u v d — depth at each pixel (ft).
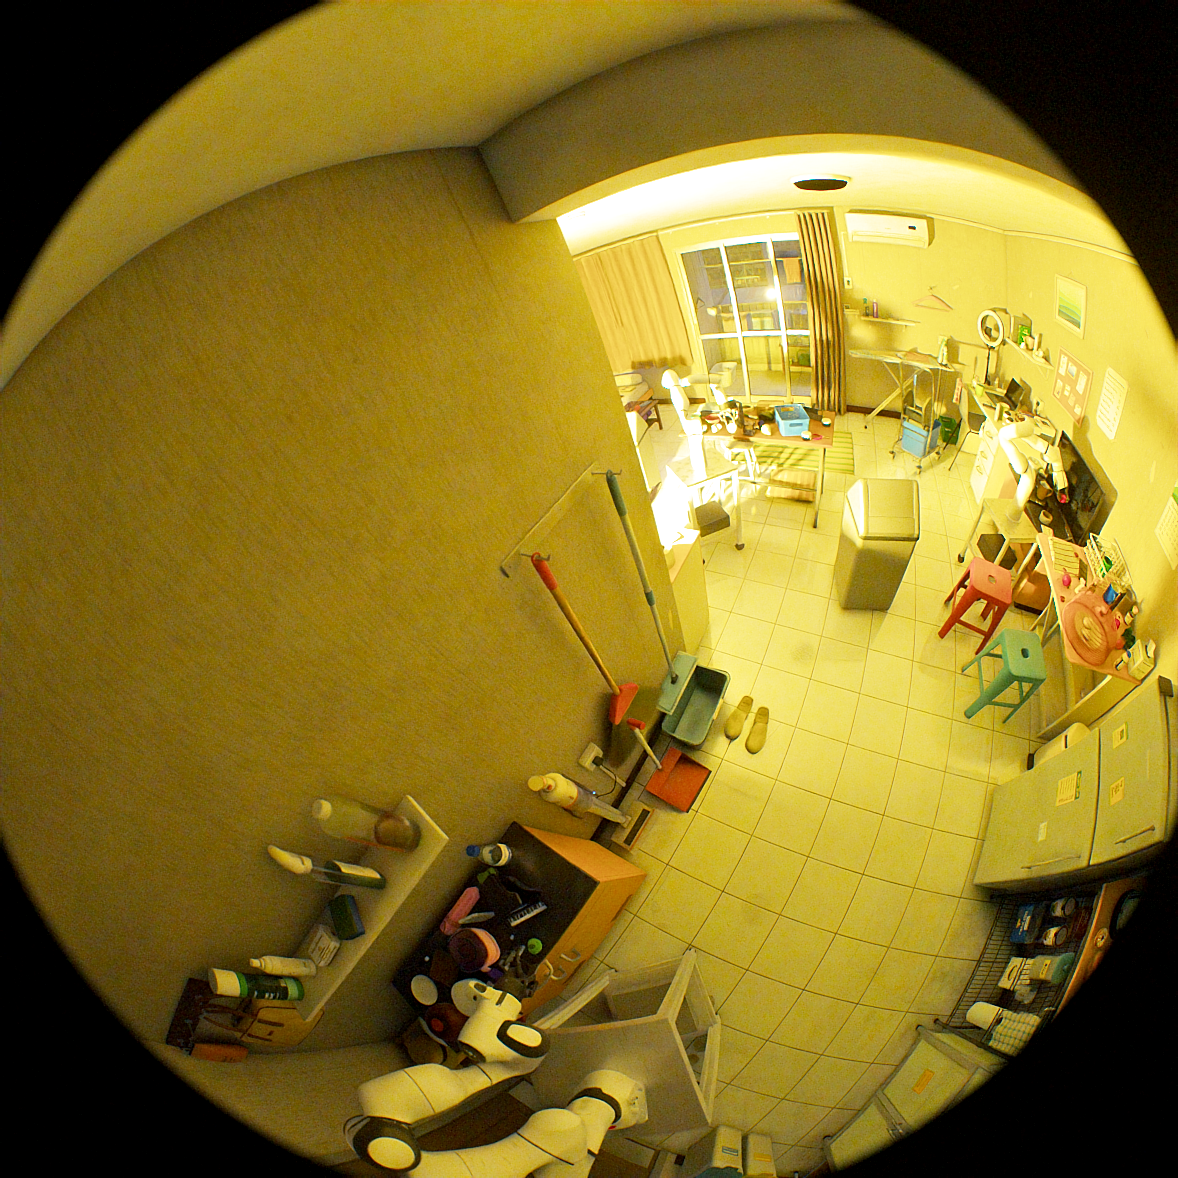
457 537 2.160
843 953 2.591
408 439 1.743
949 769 3.585
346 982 1.643
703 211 6.715
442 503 2.019
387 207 1.110
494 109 0.844
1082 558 2.262
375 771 1.943
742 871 4.114
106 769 0.561
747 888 3.905
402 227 1.234
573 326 2.453
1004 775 2.902
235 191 0.455
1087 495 2.205
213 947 0.767
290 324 1.055
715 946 3.433
